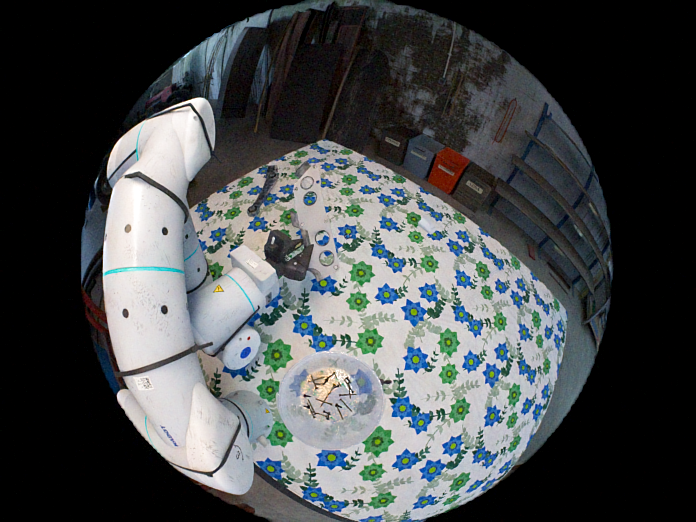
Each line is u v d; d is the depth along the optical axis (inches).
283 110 93.09
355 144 92.07
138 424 2.89
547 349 22.54
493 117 60.35
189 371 5.41
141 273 4.43
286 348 21.40
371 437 16.87
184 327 5.89
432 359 21.99
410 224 33.31
